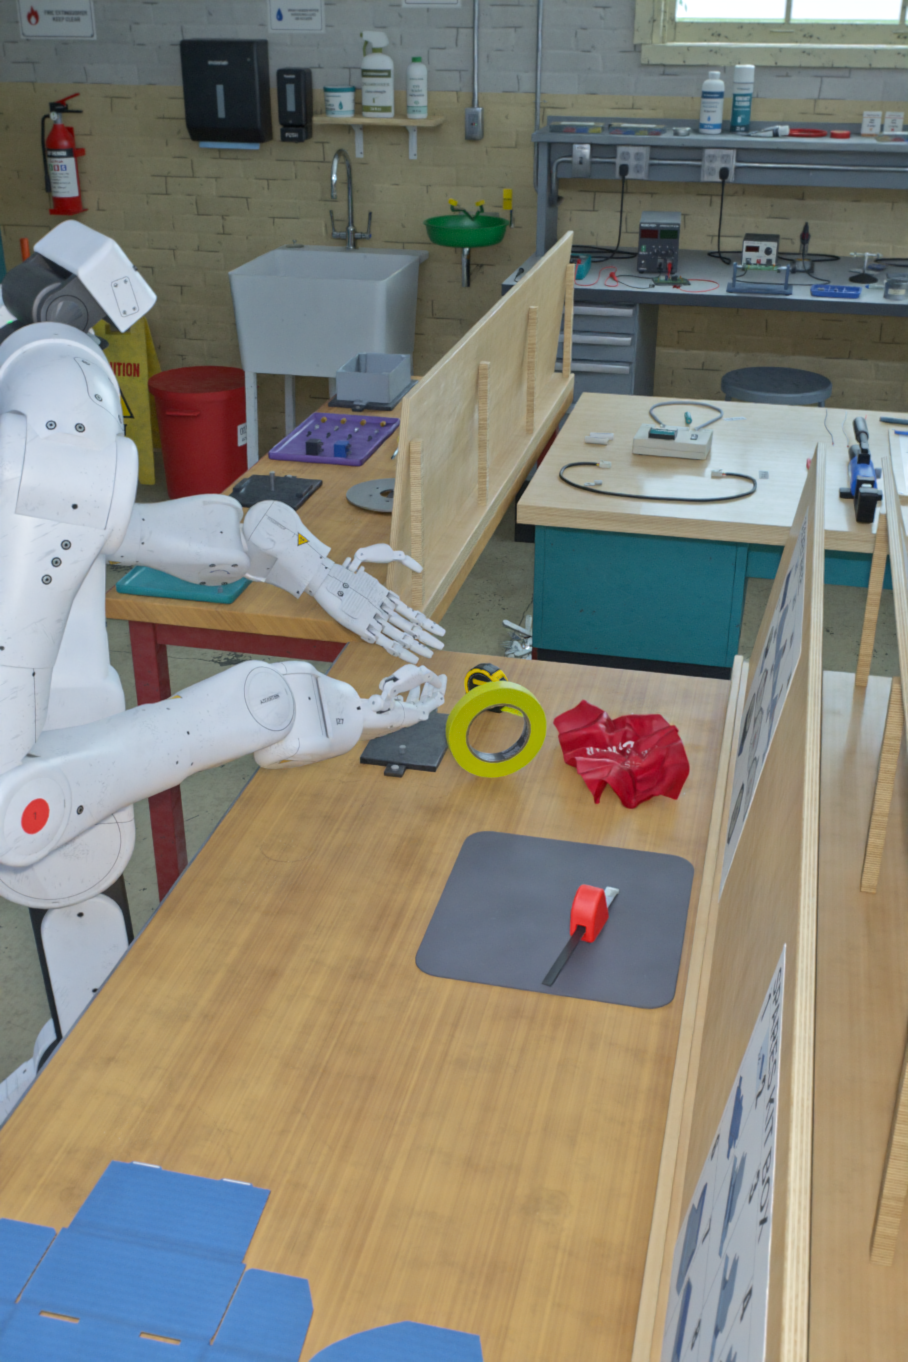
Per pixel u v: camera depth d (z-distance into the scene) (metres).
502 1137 1.236
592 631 2.791
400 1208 1.165
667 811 1.710
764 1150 0.815
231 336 5.593
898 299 4.290
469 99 5.000
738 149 4.650
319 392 5.610
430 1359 1.036
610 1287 1.096
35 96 5.353
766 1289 0.703
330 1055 1.328
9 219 5.592
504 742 1.861
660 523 2.629
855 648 4.216
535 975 1.429
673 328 5.184
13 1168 1.203
